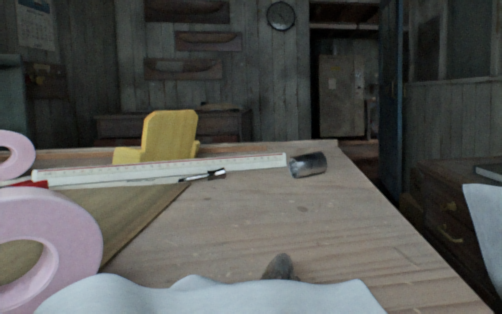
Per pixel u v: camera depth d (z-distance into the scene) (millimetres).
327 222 272
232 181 401
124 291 100
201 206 313
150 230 259
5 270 197
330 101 6049
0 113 1573
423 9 4794
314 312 140
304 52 3313
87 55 2556
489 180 901
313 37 6455
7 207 133
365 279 189
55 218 146
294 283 146
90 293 94
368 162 4397
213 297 121
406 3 4458
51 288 146
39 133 2044
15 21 1881
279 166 468
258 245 232
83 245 155
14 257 213
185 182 397
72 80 2370
